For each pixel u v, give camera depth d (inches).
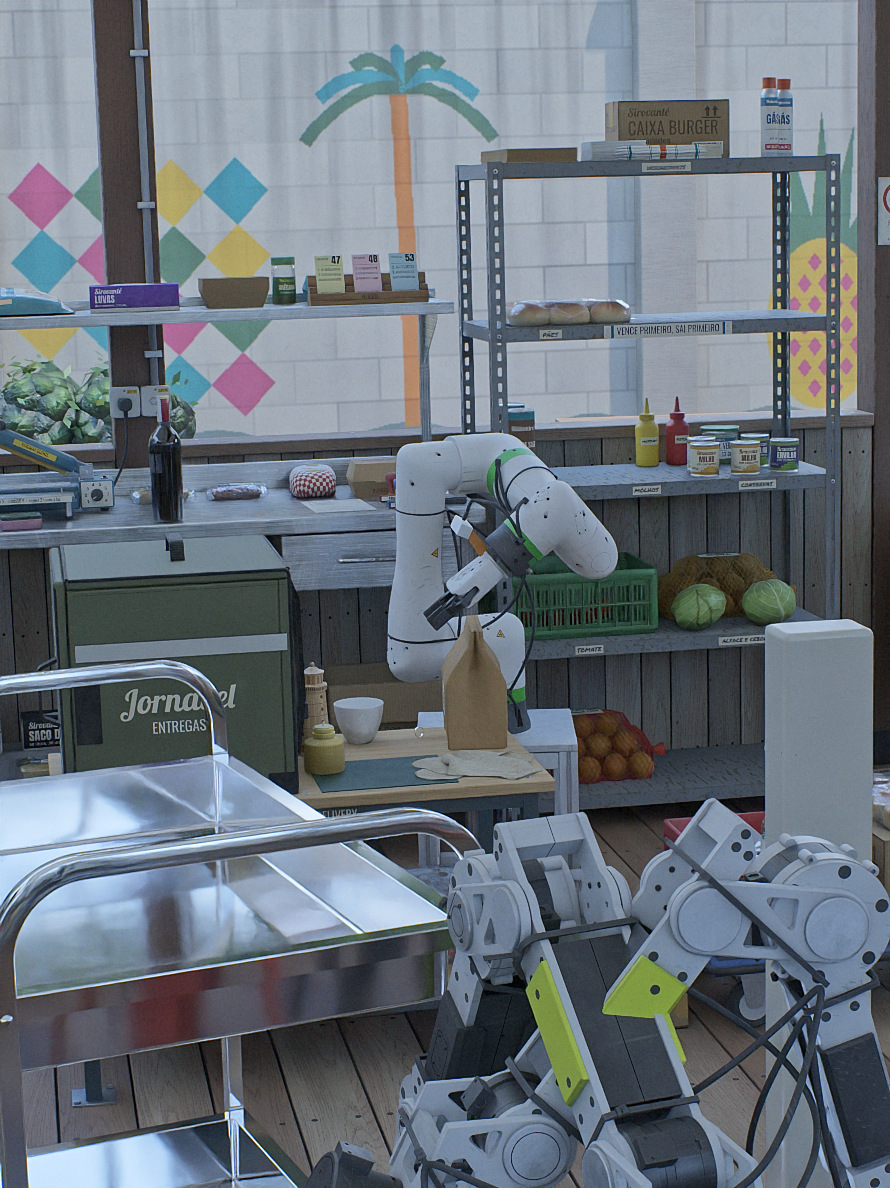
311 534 213.78
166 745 161.65
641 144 223.72
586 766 233.67
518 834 58.82
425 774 167.95
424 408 235.49
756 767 239.29
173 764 132.82
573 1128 56.41
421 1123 57.82
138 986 96.24
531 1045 58.46
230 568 161.37
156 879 123.33
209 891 120.91
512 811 228.66
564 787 191.09
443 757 170.42
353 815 98.39
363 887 112.86
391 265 226.31
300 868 121.34
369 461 227.09
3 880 123.90
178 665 133.43
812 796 94.10
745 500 247.37
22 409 383.46
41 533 208.64
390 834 98.50
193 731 161.84
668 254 422.34
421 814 98.96
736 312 237.88
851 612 251.73
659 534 246.27
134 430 233.68
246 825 129.40
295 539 213.12
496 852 59.00
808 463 248.01
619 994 56.03
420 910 106.19
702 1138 54.08
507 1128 55.99
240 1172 137.04
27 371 391.18
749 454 228.96
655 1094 54.99
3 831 129.13
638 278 423.57
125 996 96.08
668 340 425.06
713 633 230.12
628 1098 54.74
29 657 236.04
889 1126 58.00
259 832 96.13
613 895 58.05
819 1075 57.26
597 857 58.81
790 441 230.13
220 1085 167.10
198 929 114.60
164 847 94.46
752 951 56.41
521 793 165.92
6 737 236.97
